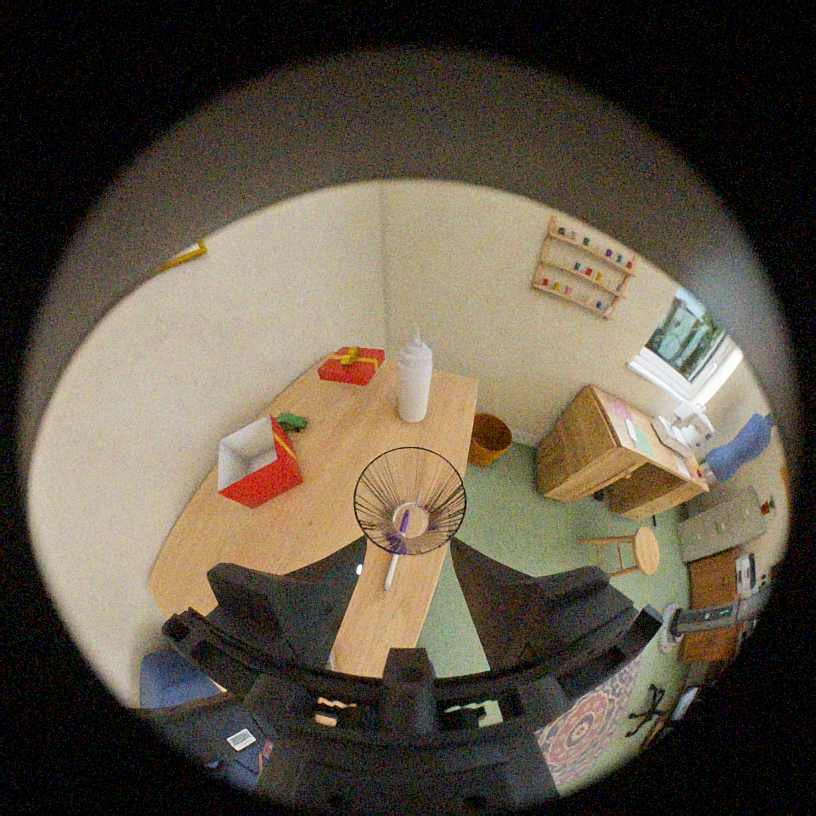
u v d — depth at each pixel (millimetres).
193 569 181
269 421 321
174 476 236
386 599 216
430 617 709
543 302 648
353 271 602
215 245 159
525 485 1193
